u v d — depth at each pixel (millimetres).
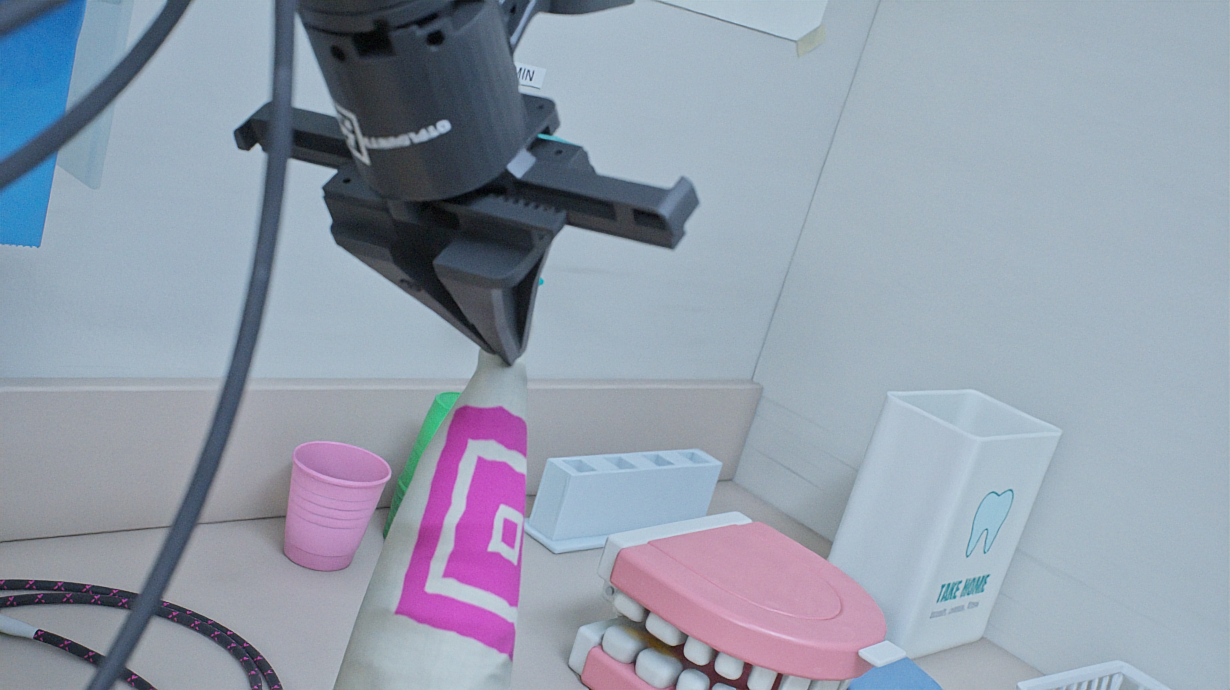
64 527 865
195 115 839
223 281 894
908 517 1030
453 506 507
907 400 1072
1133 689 1065
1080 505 1094
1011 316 1137
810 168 1260
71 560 845
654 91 1088
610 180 424
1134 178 1071
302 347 954
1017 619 1130
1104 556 1081
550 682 864
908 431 1030
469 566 504
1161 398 1053
